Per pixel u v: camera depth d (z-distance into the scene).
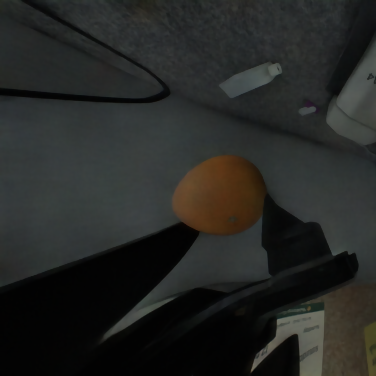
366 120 0.256
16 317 0.060
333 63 0.222
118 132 0.225
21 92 0.212
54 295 0.062
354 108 0.234
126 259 0.070
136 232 0.189
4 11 0.234
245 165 0.101
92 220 0.185
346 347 0.240
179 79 0.247
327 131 0.392
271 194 0.315
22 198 0.183
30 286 0.060
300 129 0.385
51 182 0.191
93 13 0.209
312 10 0.162
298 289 0.061
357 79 0.196
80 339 0.066
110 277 0.068
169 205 0.208
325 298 0.264
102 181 0.199
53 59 0.242
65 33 0.235
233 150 0.303
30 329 0.061
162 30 0.201
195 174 0.076
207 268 0.199
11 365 0.060
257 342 0.051
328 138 0.418
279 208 0.083
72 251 0.176
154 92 0.269
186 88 0.259
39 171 0.192
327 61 0.218
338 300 0.274
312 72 0.238
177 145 0.245
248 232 0.258
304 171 0.384
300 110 0.323
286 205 0.323
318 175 0.401
